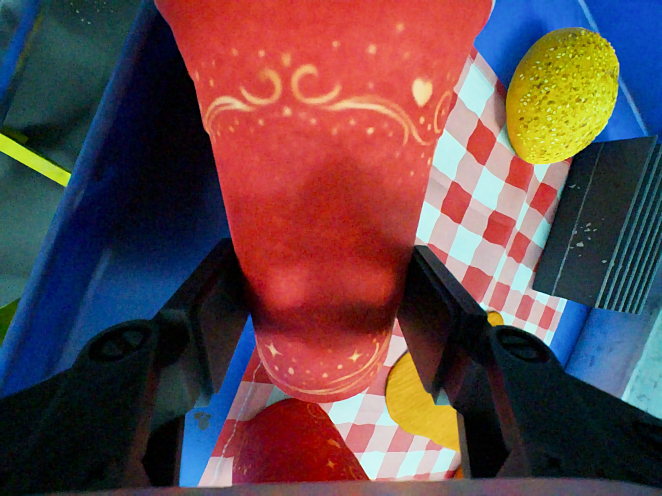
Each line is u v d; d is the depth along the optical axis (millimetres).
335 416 148
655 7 158
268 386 126
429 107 53
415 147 56
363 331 72
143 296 97
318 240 57
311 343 71
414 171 59
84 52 634
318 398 81
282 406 125
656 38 172
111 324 95
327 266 60
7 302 661
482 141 155
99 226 77
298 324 68
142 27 57
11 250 647
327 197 53
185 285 60
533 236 196
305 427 112
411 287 85
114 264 92
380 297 69
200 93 56
